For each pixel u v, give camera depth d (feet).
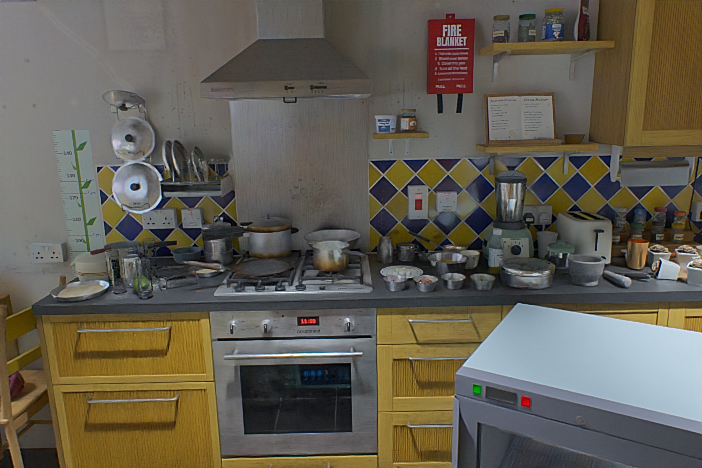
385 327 6.388
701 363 4.589
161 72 7.638
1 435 8.515
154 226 7.997
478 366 4.622
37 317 6.341
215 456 6.767
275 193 7.997
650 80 6.661
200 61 7.607
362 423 6.671
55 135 7.826
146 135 7.705
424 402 6.612
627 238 7.940
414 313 6.350
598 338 5.127
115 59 7.596
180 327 6.387
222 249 7.688
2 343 6.446
